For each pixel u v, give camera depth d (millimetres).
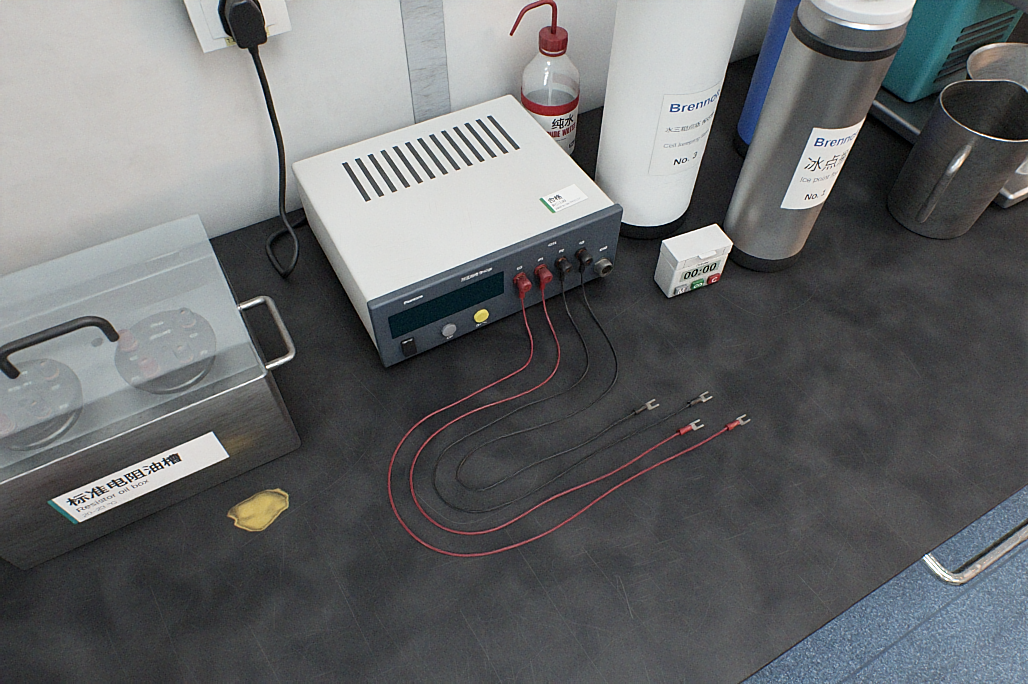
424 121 811
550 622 577
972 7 867
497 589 592
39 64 624
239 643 563
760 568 606
